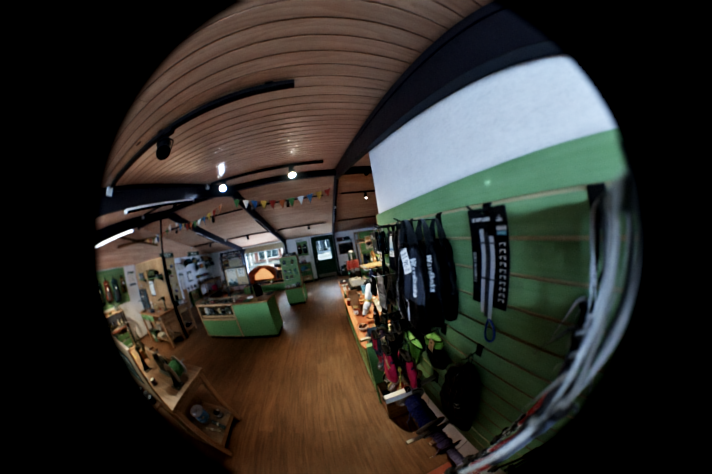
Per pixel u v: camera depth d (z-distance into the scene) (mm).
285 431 661
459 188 452
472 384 335
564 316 143
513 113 203
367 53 324
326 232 7429
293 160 1885
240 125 634
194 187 1318
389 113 674
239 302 2413
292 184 3272
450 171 492
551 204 184
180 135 346
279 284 6098
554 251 189
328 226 6680
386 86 566
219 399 551
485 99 255
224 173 1484
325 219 5841
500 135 269
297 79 421
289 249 7085
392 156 877
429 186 626
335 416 988
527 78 105
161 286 1532
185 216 2504
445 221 549
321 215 5396
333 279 7074
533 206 231
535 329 216
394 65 397
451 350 555
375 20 152
